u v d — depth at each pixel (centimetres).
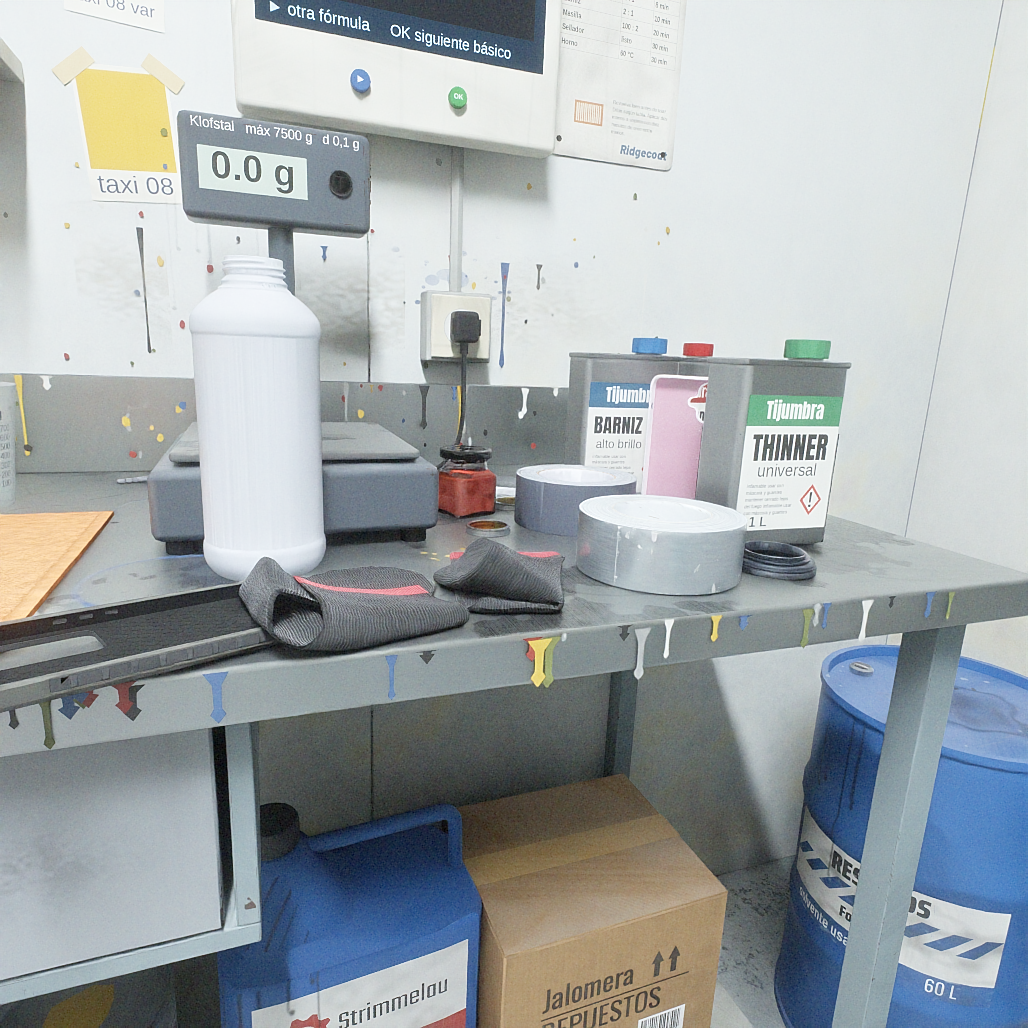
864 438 132.2
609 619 45.1
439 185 95.0
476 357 97.3
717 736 136.9
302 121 83.1
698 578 50.0
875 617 52.3
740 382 59.7
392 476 58.3
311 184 73.0
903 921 69.6
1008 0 119.3
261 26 77.5
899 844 66.5
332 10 79.4
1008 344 121.4
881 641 146.9
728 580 51.5
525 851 91.0
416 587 48.1
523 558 47.5
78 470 86.1
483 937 82.1
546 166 99.4
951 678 63.4
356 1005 73.8
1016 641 122.3
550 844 92.4
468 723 116.4
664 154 104.6
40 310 82.7
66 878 39.7
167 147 83.2
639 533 49.6
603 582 52.2
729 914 136.4
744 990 120.1
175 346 88.4
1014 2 118.4
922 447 137.8
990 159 123.1
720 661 132.6
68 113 79.3
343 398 95.1
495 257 99.9
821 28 109.3
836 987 103.4
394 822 80.4
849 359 126.5
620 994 82.9
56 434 84.4
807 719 144.6
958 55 119.4
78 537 56.9
